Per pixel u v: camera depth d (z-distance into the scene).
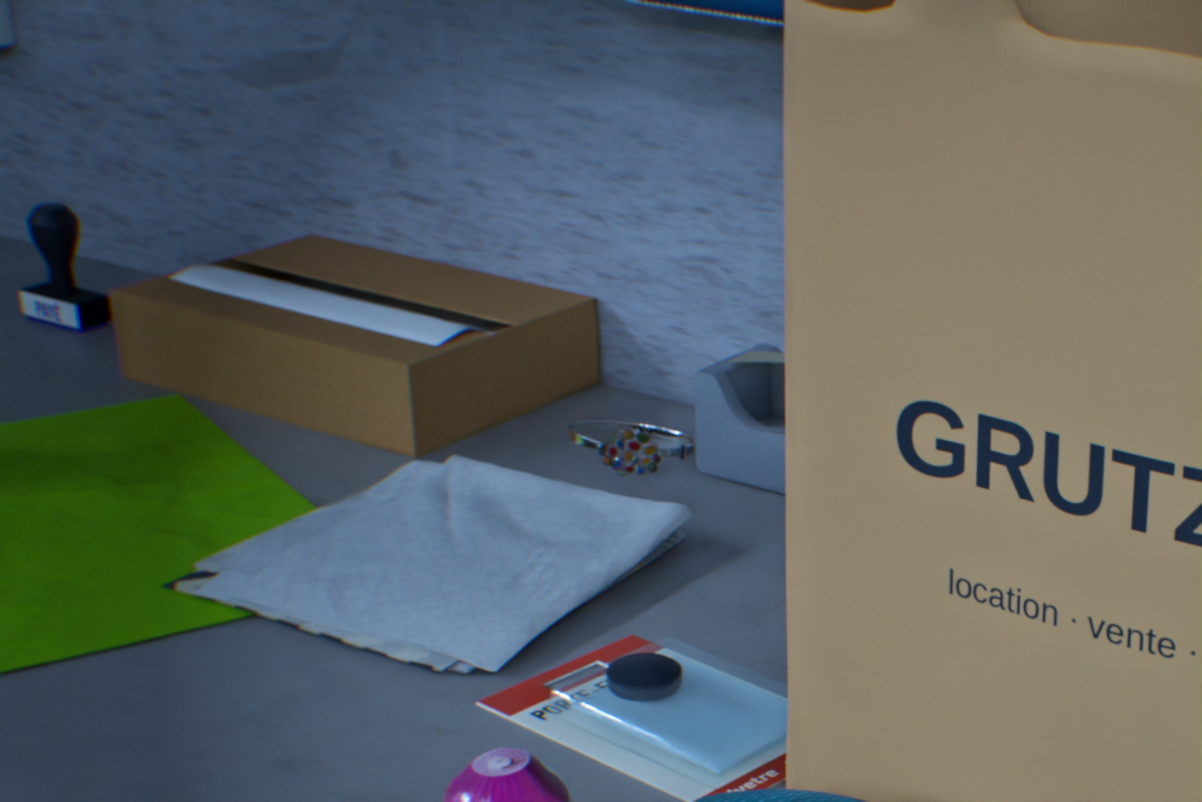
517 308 1.194
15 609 0.942
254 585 0.955
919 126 0.666
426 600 0.940
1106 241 0.645
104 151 1.378
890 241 0.686
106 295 1.287
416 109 1.237
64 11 1.350
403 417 1.117
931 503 0.716
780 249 1.147
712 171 1.150
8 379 1.205
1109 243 0.644
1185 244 0.632
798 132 0.686
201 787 0.815
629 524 1.014
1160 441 0.661
